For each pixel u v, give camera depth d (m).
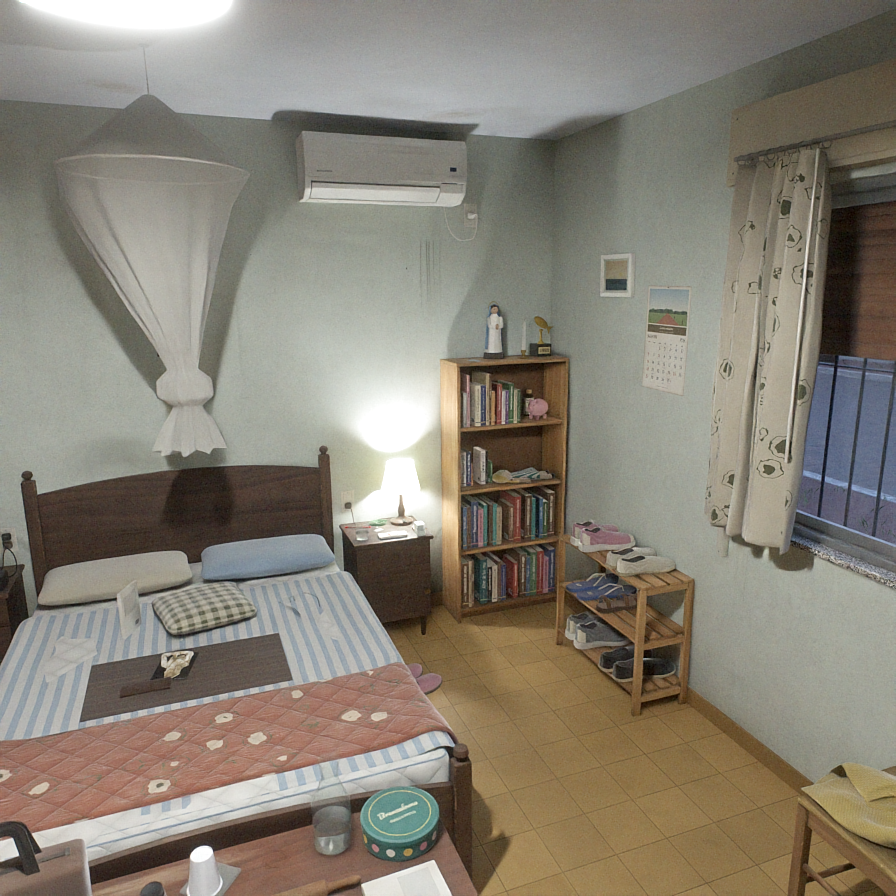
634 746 2.922
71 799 1.921
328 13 2.055
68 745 2.149
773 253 2.282
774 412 2.317
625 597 3.360
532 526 4.087
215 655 2.671
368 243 3.638
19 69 2.573
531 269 3.988
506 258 3.921
